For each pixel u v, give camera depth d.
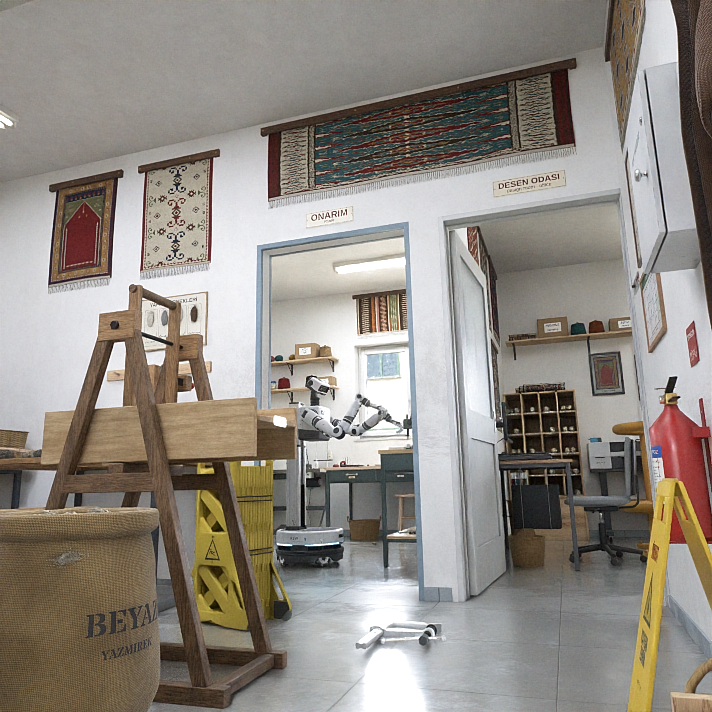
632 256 3.045
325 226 3.801
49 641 1.309
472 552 3.295
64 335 4.307
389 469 4.578
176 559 1.842
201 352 2.435
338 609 3.013
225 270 3.977
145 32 3.260
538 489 5.119
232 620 2.654
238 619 2.633
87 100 3.819
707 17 0.928
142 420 1.978
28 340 4.406
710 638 2.041
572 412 6.294
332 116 3.908
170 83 3.677
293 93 3.798
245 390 3.759
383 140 3.773
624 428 5.007
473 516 3.356
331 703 1.731
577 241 6.289
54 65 3.497
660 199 1.520
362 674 1.985
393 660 2.133
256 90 3.761
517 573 4.024
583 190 3.328
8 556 1.356
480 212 3.493
